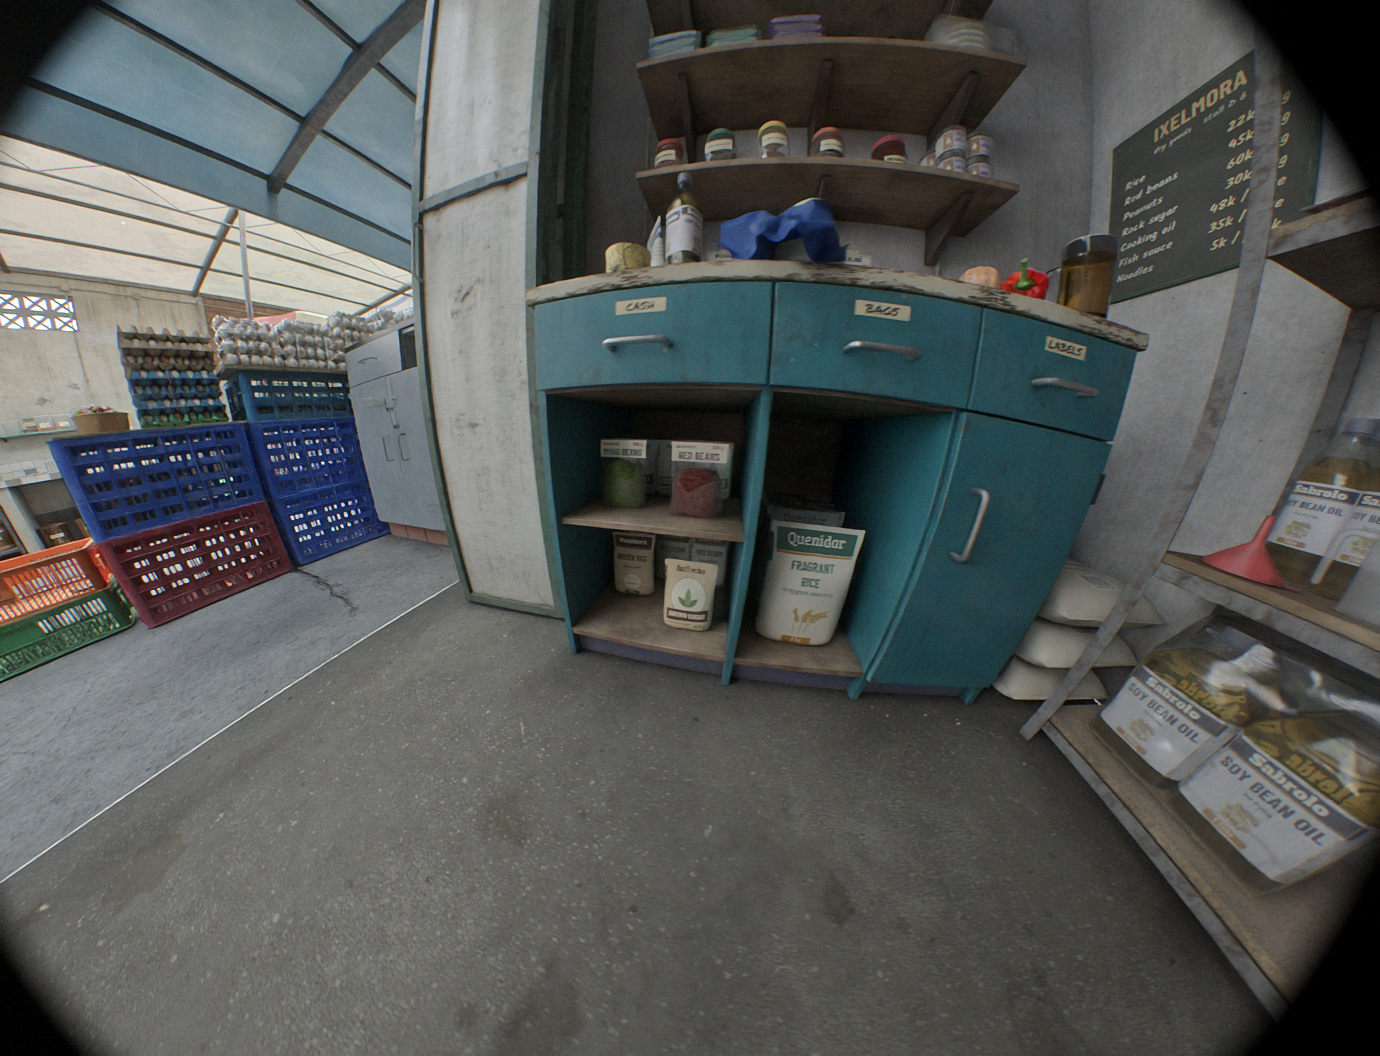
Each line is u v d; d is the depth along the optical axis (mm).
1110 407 245
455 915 216
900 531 491
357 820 284
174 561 536
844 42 268
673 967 197
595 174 679
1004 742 407
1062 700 344
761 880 285
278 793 270
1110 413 248
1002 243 485
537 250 494
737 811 381
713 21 356
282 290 2077
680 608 680
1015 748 388
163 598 498
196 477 592
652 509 679
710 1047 127
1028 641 452
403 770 380
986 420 322
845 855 299
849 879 269
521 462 700
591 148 642
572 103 439
